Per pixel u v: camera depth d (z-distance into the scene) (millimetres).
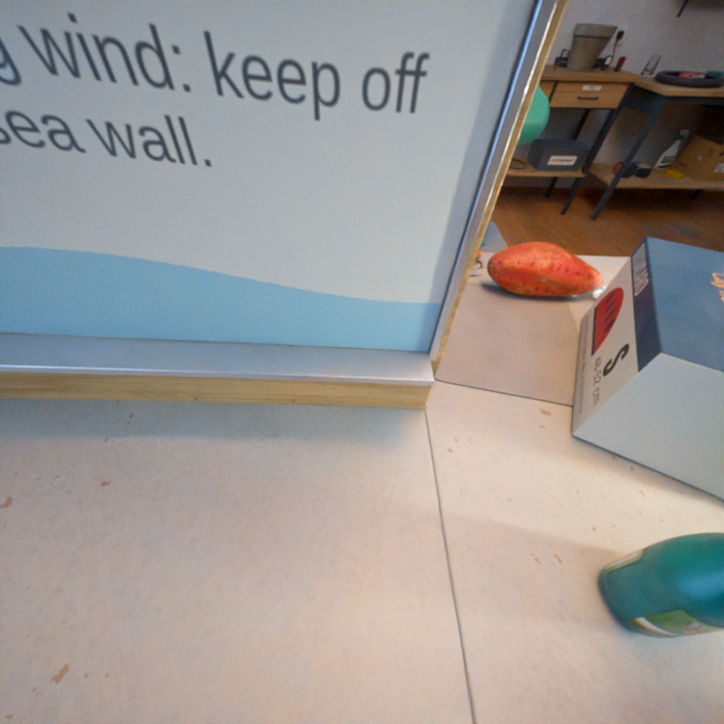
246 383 393
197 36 175
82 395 409
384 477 366
